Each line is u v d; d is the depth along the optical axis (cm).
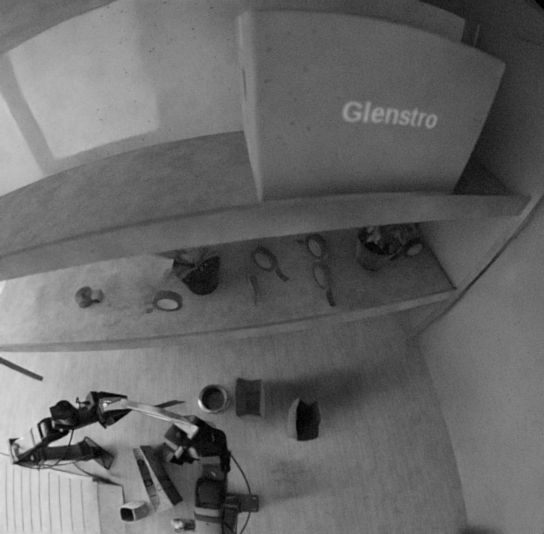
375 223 41.3
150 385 102.6
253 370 106.5
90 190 50.7
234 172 49.6
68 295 83.3
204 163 52.7
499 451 50.9
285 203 35.8
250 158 49.9
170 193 46.5
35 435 47.2
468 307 74.3
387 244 78.6
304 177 38.2
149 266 89.9
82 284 86.2
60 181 56.3
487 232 62.0
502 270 57.5
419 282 80.5
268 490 75.8
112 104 52.4
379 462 78.5
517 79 34.1
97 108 52.0
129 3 32.8
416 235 94.2
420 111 29.3
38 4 14.4
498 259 58.8
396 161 36.8
